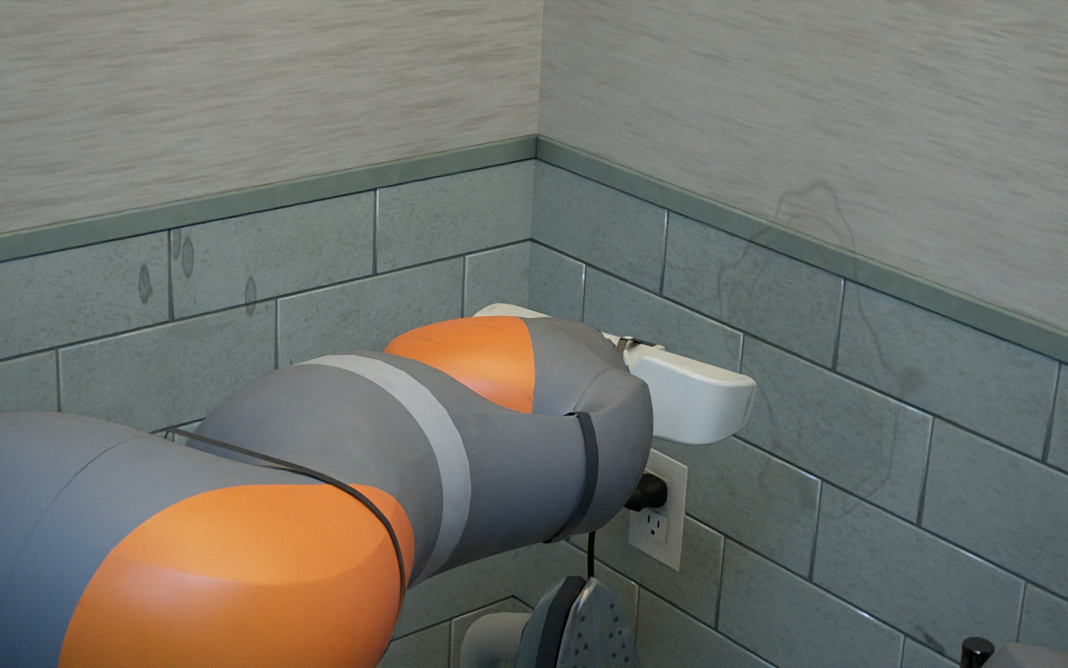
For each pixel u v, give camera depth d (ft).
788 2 5.087
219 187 5.329
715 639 5.822
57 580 2.475
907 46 4.813
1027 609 4.874
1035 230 4.632
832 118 5.051
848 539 5.304
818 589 5.438
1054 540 4.764
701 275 5.537
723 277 5.469
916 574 5.138
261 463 2.871
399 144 5.676
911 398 5.021
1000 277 4.739
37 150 4.949
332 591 2.554
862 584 5.299
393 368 3.289
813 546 5.421
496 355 3.699
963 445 4.921
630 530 6.021
